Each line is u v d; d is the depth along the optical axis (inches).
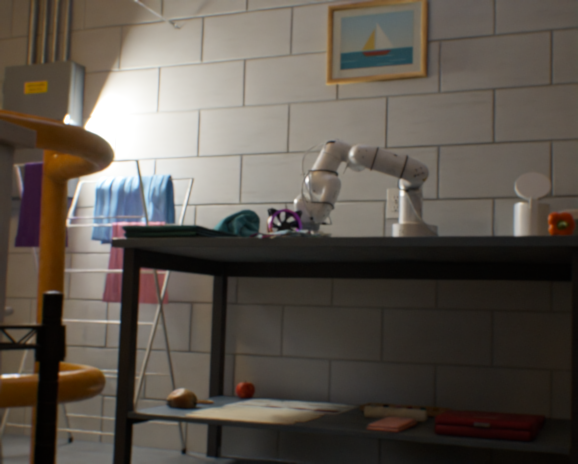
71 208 140.11
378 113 127.42
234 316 133.05
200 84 139.46
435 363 120.66
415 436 92.21
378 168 110.71
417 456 120.18
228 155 136.40
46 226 103.38
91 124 146.81
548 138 117.70
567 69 117.64
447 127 123.24
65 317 144.92
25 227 125.44
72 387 83.36
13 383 78.79
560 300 114.99
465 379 118.72
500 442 88.84
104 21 147.91
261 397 130.00
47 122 82.50
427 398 120.46
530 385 115.37
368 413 106.54
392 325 123.41
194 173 138.25
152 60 143.42
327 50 130.74
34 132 61.98
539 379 115.00
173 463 122.84
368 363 124.20
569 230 90.35
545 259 106.46
